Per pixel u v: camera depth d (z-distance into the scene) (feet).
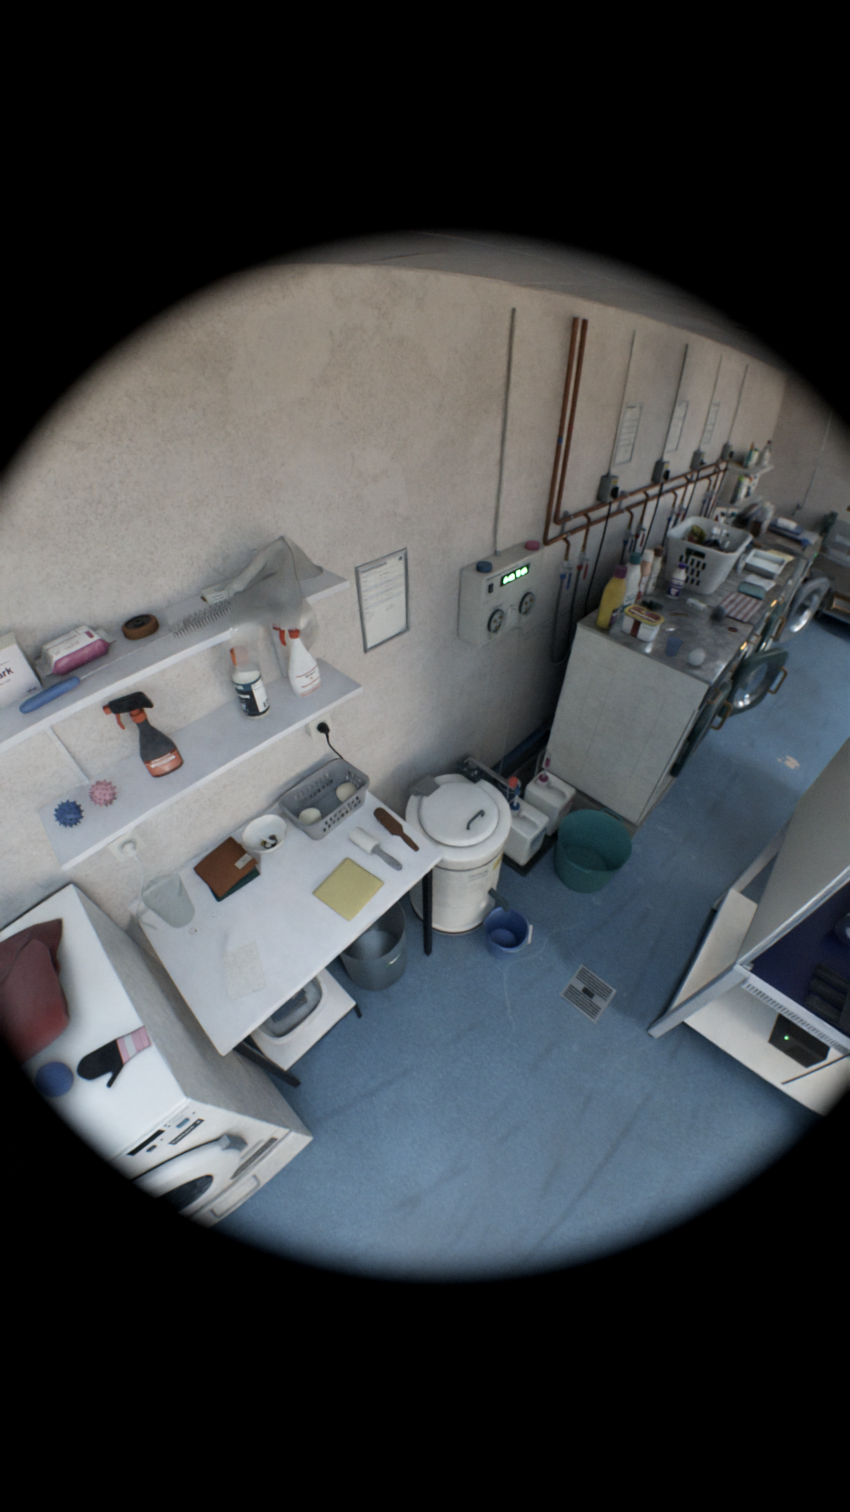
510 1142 5.384
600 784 8.448
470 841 5.804
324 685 4.361
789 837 5.218
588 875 7.362
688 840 8.754
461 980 6.887
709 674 6.131
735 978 4.493
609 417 6.412
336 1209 4.783
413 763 7.228
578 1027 6.407
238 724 3.950
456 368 4.069
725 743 10.741
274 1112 4.421
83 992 2.879
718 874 8.213
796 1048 5.137
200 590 3.449
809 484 14.647
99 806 3.277
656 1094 5.738
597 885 7.642
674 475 9.400
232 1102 3.327
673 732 6.825
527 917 7.626
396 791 7.268
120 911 4.323
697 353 7.418
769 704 11.891
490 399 4.591
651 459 8.169
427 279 3.315
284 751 5.015
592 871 7.223
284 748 4.993
